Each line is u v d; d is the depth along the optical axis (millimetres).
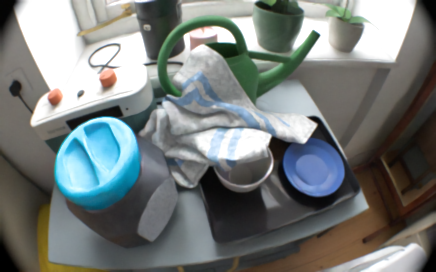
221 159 288
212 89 361
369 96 764
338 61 529
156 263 283
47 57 396
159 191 248
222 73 351
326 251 929
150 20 428
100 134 237
